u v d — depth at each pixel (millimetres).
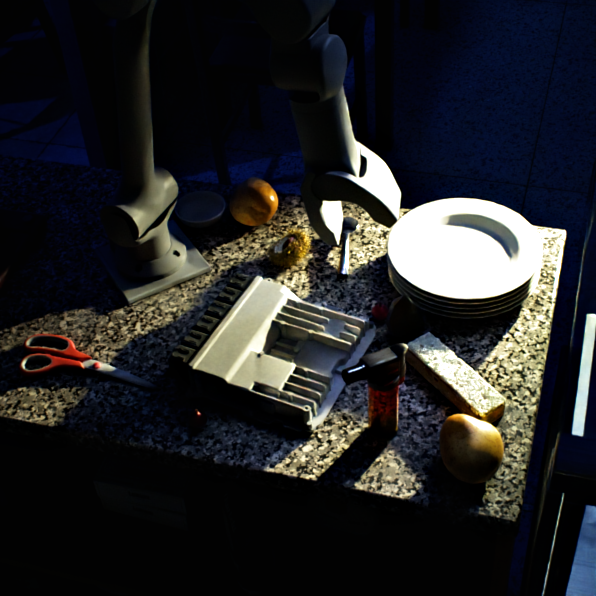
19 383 1365
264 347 1353
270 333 1366
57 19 2858
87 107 3046
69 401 1336
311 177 1211
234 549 1518
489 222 1480
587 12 3916
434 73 3658
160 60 3376
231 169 3301
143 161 1371
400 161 3281
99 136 3093
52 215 1629
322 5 1091
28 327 1443
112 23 3004
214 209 1597
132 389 1345
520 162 3240
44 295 1490
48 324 1445
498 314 1408
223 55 2930
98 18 2968
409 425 1274
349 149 1206
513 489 1195
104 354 1395
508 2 4009
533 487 2333
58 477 1783
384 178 1259
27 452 1812
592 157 3237
